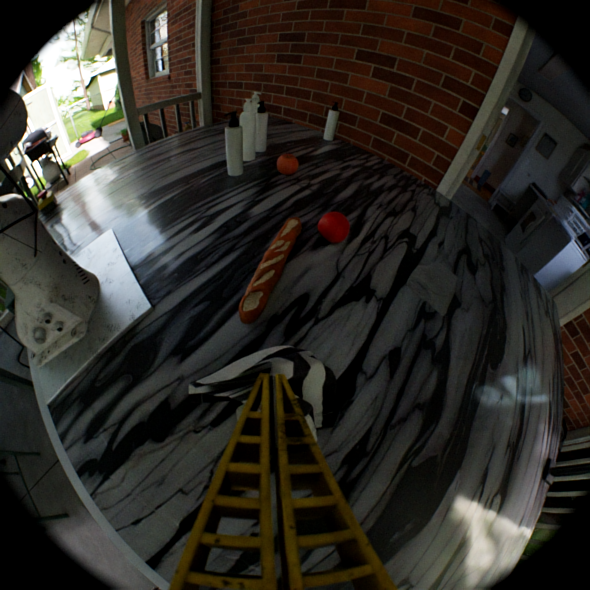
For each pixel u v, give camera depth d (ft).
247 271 1.201
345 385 0.927
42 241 0.500
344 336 1.064
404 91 1.863
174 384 0.813
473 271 1.539
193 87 4.050
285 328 1.047
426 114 1.913
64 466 0.404
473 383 0.977
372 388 0.931
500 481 0.599
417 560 0.390
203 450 0.683
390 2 0.889
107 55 6.516
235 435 0.190
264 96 3.228
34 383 0.558
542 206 4.491
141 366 0.820
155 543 0.355
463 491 0.608
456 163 2.061
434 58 1.267
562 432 1.674
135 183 1.623
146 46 3.640
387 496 0.635
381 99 2.146
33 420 1.525
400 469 0.712
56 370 0.627
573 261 2.698
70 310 0.697
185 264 1.171
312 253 1.341
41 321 0.566
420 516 0.556
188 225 1.350
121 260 1.071
